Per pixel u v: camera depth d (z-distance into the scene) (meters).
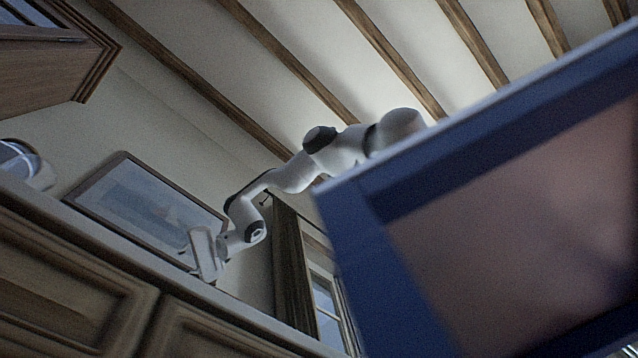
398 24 2.092
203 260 0.953
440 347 0.108
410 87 2.214
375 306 0.136
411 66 2.233
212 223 1.428
